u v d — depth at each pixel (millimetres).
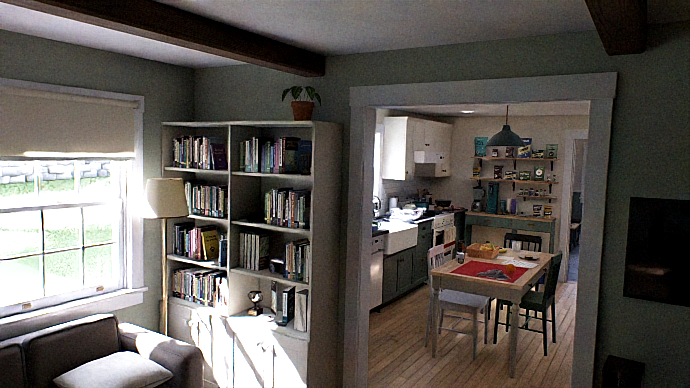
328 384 3038
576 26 2189
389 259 5308
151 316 3481
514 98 2417
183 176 3607
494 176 7059
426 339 4352
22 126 2658
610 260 2253
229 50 2345
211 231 3440
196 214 3374
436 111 6662
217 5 2021
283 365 2935
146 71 3315
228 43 2328
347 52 2891
